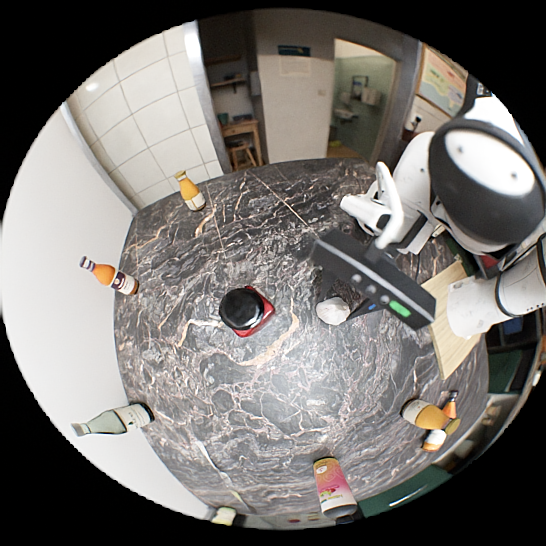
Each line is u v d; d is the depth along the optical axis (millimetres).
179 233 407
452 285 270
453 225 86
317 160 564
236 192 472
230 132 1247
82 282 204
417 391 191
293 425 193
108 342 235
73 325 137
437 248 351
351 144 2203
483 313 143
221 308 211
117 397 155
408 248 150
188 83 183
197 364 254
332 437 170
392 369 229
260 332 285
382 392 209
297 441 171
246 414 206
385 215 129
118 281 260
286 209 421
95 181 232
